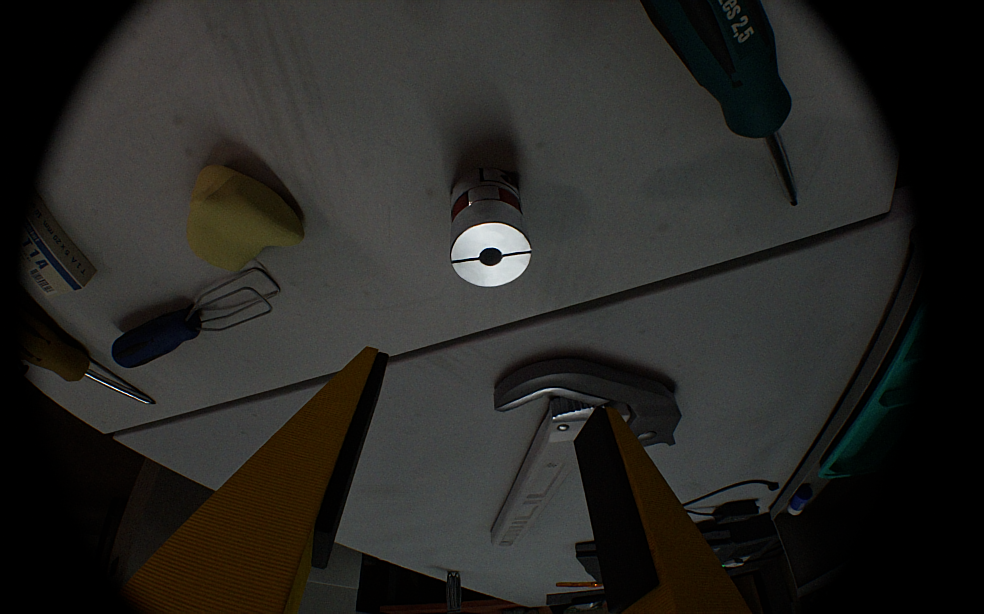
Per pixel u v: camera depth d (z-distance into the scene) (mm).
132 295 206
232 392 277
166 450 351
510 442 342
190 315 199
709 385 288
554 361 249
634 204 176
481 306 220
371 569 2233
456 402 292
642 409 272
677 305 224
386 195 169
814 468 410
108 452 2061
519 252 144
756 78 110
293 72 132
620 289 214
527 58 132
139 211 168
